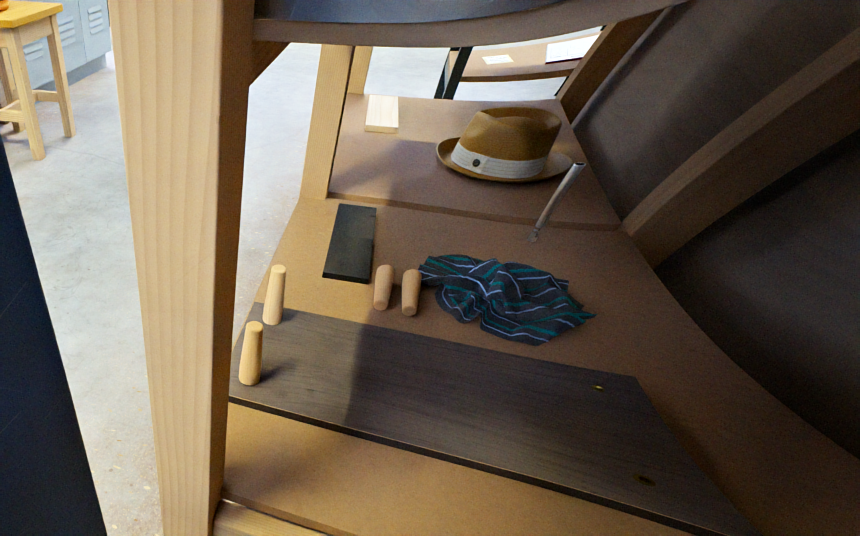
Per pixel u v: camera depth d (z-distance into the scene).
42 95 1.941
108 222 1.484
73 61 2.475
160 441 0.479
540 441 0.607
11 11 1.629
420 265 0.901
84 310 1.169
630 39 1.461
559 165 1.198
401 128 1.450
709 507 0.557
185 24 0.234
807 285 0.831
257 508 0.580
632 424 0.627
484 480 0.585
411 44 0.274
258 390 0.680
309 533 0.561
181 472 0.502
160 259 0.331
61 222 1.490
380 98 1.606
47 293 1.223
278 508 0.565
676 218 0.944
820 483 0.605
